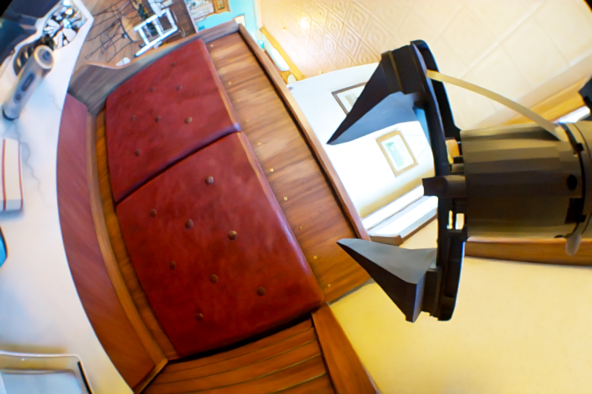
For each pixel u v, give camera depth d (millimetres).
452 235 88
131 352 337
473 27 967
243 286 470
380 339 306
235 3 4525
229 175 494
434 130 88
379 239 882
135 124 490
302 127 559
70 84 307
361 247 138
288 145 573
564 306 70
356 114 108
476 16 826
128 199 469
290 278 480
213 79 519
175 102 505
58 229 139
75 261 298
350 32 2844
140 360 348
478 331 177
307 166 570
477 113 1661
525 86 832
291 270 482
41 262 94
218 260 473
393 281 99
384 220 1863
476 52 1169
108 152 475
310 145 568
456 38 1274
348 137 136
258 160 563
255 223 487
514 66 825
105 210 514
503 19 563
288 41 5264
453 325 226
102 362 118
